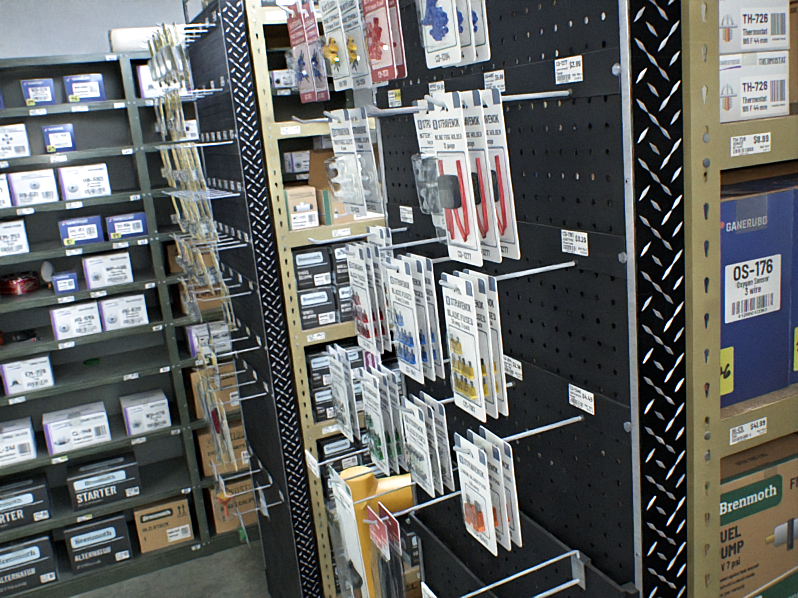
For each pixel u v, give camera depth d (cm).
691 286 77.1
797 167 127.2
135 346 350.2
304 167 334.8
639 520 79.6
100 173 301.7
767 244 83.8
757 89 79.2
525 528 98.9
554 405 90.5
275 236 226.6
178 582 325.4
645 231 72.8
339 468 249.6
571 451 89.8
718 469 83.1
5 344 305.9
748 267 83.2
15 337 316.3
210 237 233.1
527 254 90.0
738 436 83.8
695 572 84.4
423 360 90.1
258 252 223.5
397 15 80.4
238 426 343.7
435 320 88.9
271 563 294.9
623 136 71.5
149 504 338.0
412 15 106.7
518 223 90.5
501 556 111.6
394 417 107.2
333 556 259.2
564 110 79.5
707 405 80.7
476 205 74.0
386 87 118.9
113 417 347.3
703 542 84.1
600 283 79.2
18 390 303.0
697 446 81.1
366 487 168.4
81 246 300.7
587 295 81.6
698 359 79.0
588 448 86.5
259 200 221.0
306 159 334.6
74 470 325.4
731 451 83.9
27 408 335.3
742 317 84.1
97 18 321.4
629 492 81.0
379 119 123.4
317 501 245.4
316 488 244.5
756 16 77.6
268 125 218.7
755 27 77.8
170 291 352.7
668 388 77.6
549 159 83.4
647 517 79.4
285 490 245.2
